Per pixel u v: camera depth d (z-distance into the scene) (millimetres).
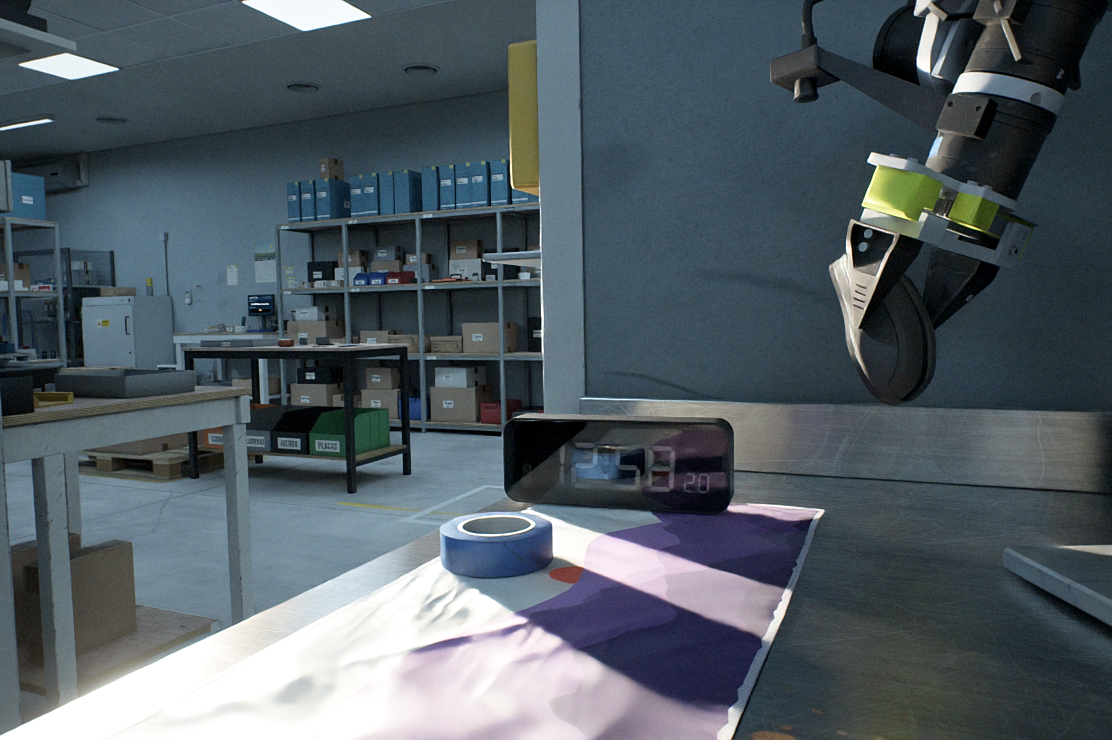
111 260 9090
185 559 3391
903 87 487
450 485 4776
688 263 698
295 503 4386
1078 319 582
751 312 678
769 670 300
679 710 269
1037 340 594
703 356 698
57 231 6991
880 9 622
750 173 671
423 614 361
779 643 324
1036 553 390
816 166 649
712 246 688
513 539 408
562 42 728
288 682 296
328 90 6880
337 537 3687
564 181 737
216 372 8588
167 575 3181
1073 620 342
